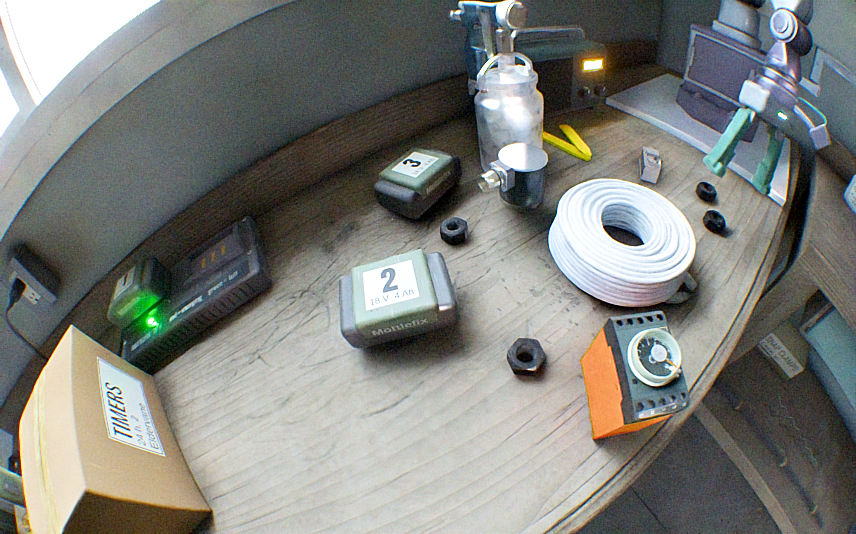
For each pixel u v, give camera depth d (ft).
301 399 0.980
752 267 0.924
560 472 0.717
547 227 1.256
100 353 0.802
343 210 1.553
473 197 1.441
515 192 1.145
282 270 1.373
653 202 1.006
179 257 1.514
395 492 0.761
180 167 1.276
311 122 1.558
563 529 0.617
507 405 0.868
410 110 1.760
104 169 0.984
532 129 1.232
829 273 0.767
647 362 0.565
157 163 1.178
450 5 1.427
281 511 0.744
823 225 0.903
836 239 0.816
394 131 1.807
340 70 1.436
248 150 1.458
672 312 0.920
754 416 2.072
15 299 0.661
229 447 0.890
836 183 1.049
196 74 1.033
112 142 0.942
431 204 1.383
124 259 1.292
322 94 1.480
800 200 1.662
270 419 0.946
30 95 0.468
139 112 0.959
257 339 1.161
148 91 0.928
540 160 1.066
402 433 0.869
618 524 2.333
